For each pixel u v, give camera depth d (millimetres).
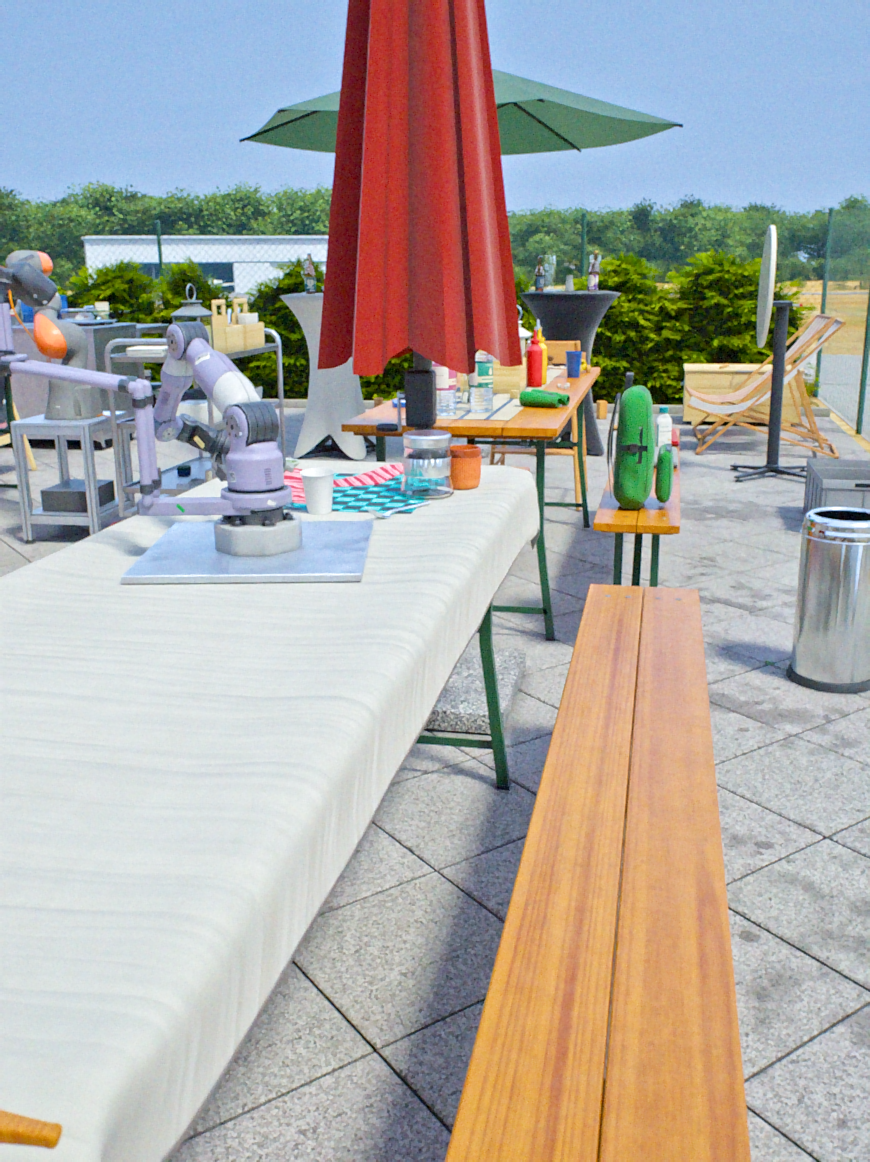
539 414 3650
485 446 7511
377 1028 1833
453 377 3596
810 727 3029
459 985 1942
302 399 10699
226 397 1785
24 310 9634
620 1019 1139
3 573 4659
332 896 2222
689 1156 962
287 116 6595
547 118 7671
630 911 1330
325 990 1933
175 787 1014
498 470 2602
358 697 1209
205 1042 764
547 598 3706
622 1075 1059
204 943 775
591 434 7451
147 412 1774
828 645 3239
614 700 1984
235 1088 1701
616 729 1859
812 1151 1571
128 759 1075
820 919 2129
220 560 1761
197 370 1830
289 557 1776
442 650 1568
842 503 5111
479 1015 1863
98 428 5061
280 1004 1896
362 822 1166
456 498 2294
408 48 2687
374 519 2112
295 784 1006
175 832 928
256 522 1798
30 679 1290
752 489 6301
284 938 923
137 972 737
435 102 2667
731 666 3492
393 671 1306
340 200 2876
